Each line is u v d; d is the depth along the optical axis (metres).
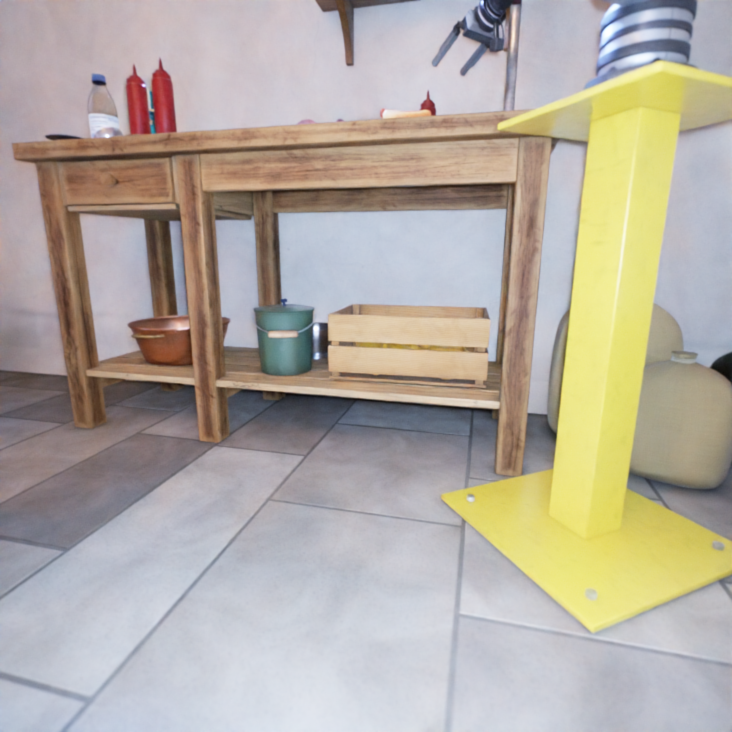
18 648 0.690
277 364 1.431
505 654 0.683
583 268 0.881
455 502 1.073
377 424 1.599
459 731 0.573
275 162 1.205
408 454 1.362
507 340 1.153
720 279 1.481
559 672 0.654
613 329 0.837
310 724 0.580
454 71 1.532
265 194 1.673
